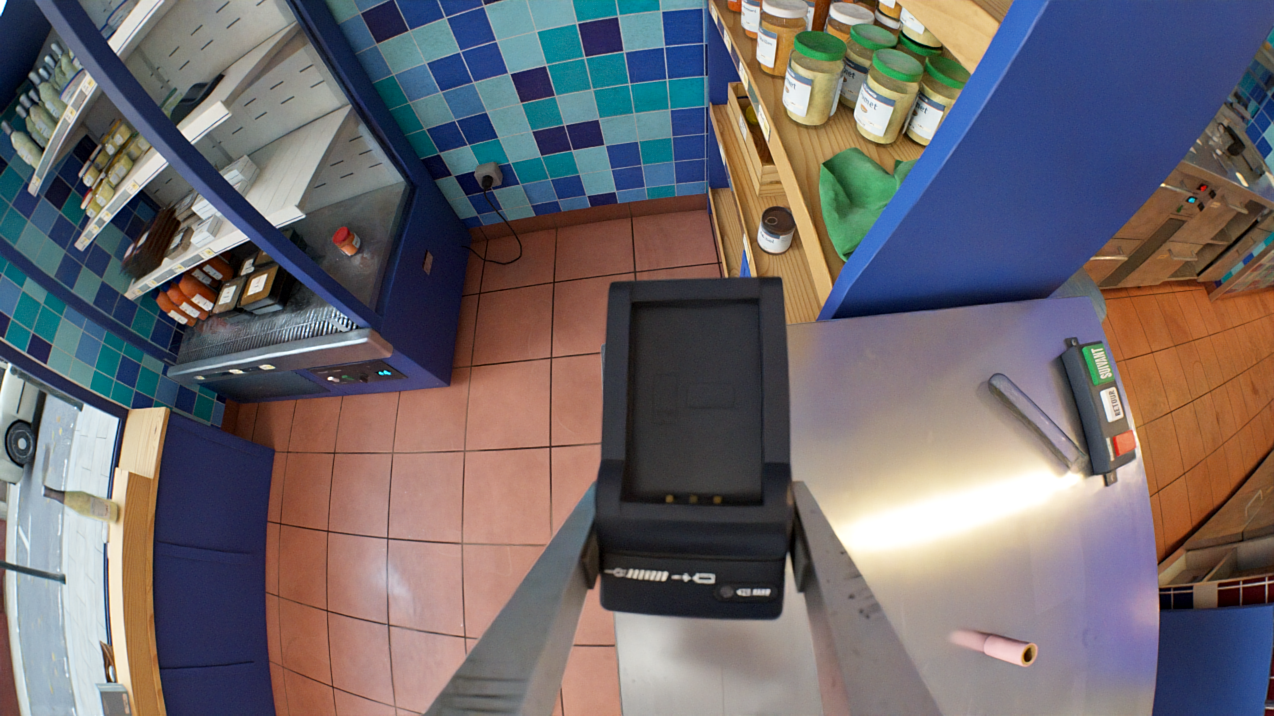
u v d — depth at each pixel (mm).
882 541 317
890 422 359
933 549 306
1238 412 837
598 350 1398
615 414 108
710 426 109
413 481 1271
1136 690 169
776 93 627
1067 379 345
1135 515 264
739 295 110
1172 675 363
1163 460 921
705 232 1552
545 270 1556
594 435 1283
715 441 108
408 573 1143
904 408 362
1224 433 839
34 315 410
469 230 1587
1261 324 937
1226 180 431
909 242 333
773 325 105
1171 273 992
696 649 299
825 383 382
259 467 1261
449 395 1387
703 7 870
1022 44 149
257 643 973
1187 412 956
